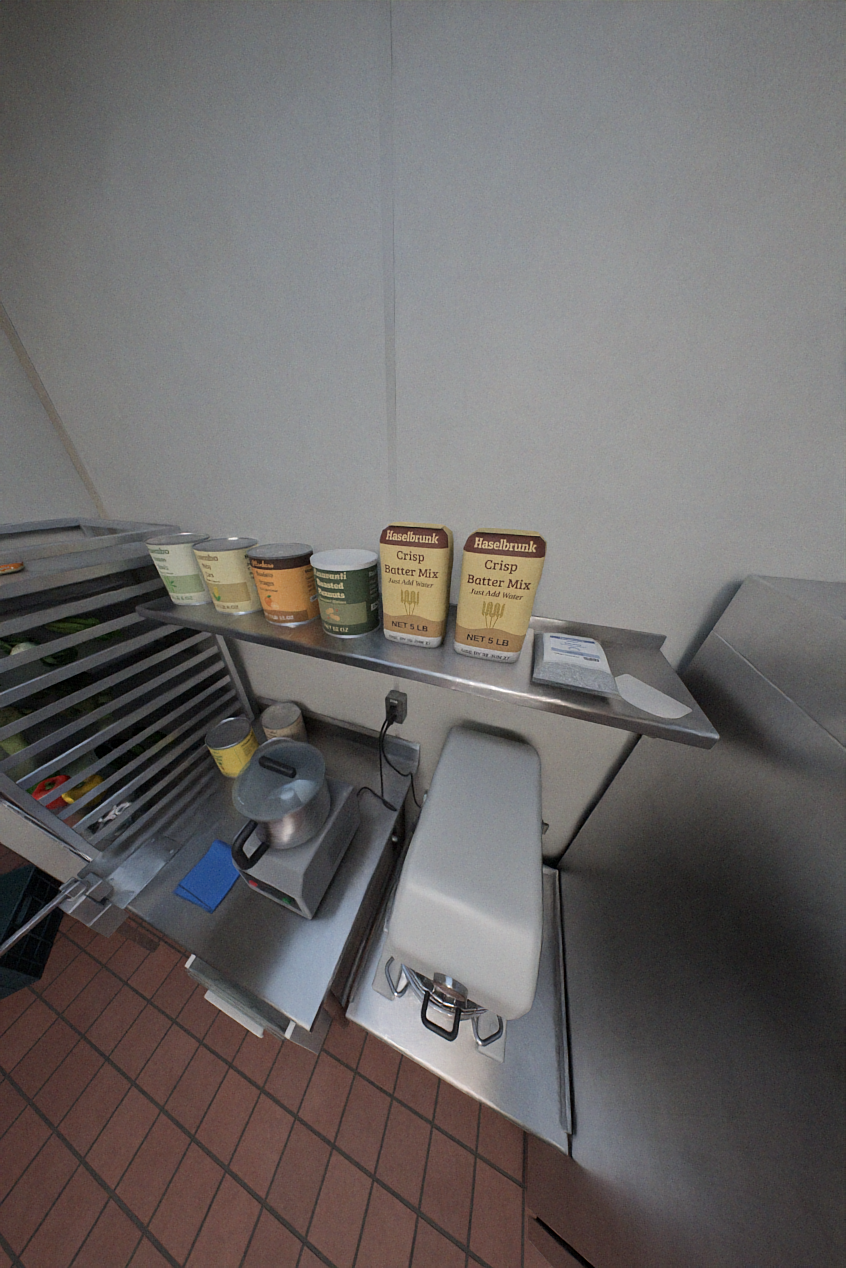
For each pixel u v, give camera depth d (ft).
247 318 2.110
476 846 1.826
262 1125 3.291
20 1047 3.709
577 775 3.237
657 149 1.270
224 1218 2.881
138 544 3.441
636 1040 1.828
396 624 2.175
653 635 2.212
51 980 4.194
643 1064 1.733
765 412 1.530
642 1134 1.635
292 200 1.729
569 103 1.285
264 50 1.492
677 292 1.436
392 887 3.628
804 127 1.146
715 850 1.554
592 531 2.050
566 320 1.603
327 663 3.716
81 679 3.279
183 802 3.474
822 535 1.683
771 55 1.102
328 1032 3.841
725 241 1.325
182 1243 2.786
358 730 4.077
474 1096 2.464
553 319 1.617
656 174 1.300
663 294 1.453
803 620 1.349
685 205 1.314
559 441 1.868
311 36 1.423
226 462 2.758
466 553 1.755
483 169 1.448
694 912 1.603
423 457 2.176
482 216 1.522
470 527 2.311
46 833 3.481
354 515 2.591
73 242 2.249
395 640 2.260
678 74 1.176
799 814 1.200
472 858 1.769
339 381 2.113
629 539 2.001
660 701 1.721
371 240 1.702
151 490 3.254
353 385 2.096
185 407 2.619
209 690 3.891
